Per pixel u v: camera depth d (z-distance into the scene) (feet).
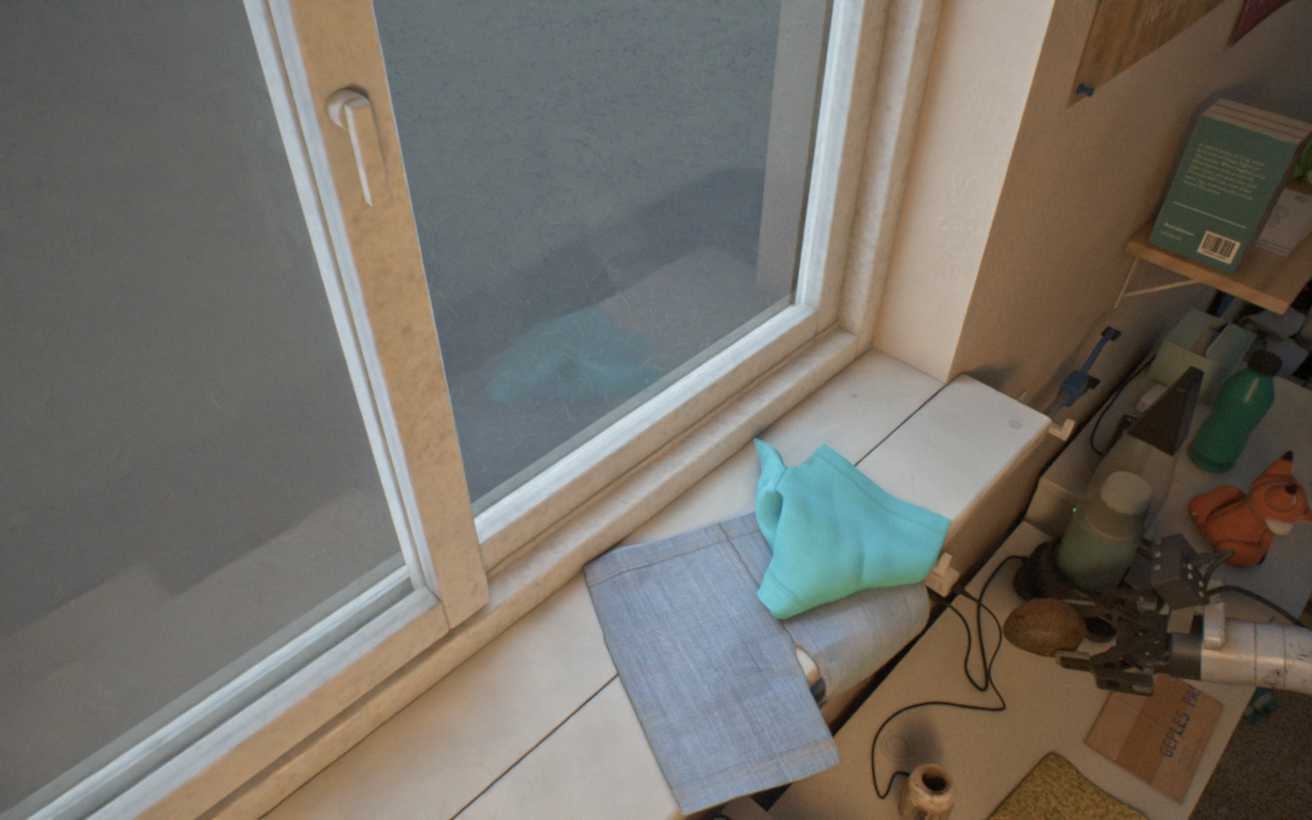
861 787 3.651
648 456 2.433
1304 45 4.705
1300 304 9.021
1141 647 3.308
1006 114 2.271
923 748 3.777
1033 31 2.122
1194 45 3.109
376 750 1.923
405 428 1.599
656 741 1.930
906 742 3.798
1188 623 3.180
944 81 2.349
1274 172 3.288
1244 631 3.146
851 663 2.116
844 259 2.735
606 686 2.047
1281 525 3.986
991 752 3.762
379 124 1.269
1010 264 2.749
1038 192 2.619
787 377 2.714
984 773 3.693
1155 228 3.704
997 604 4.330
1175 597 3.043
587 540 2.242
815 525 2.206
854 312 2.836
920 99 2.402
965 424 2.703
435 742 1.938
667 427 2.441
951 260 2.605
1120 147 3.029
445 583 1.907
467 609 2.014
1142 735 3.798
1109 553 3.922
